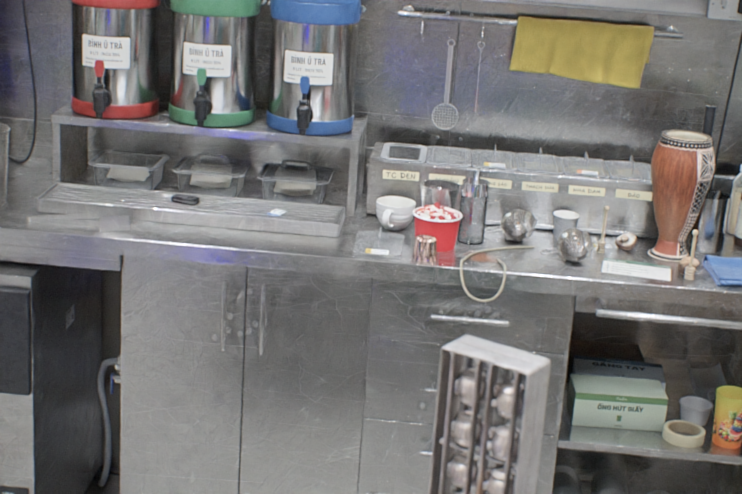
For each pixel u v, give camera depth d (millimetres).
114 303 3640
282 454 3071
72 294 3256
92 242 2904
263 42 3381
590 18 3300
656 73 3329
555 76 3350
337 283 2932
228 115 3133
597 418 3093
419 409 3010
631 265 2951
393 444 3041
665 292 2838
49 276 3052
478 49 3345
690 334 3518
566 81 3352
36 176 3331
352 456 3059
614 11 3290
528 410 1450
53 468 3222
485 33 3331
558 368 2953
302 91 3041
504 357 1467
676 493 3631
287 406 3033
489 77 3364
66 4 3391
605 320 3524
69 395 3308
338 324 2962
